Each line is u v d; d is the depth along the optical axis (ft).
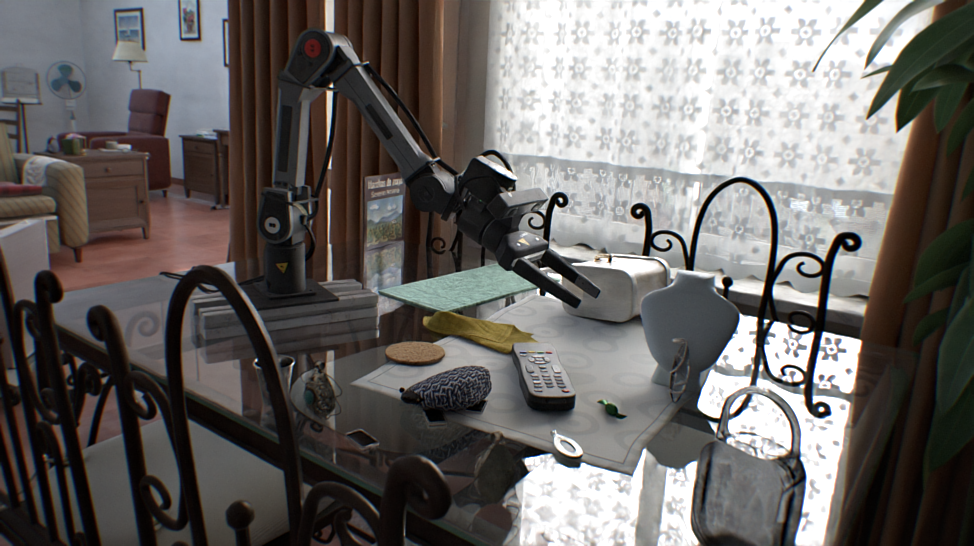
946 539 4.437
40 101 26.653
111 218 15.992
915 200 4.272
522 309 4.331
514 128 6.785
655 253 5.814
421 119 6.586
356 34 6.830
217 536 3.326
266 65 7.790
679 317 3.252
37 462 2.969
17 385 8.543
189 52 23.962
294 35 7.412
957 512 4.374
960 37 3.108
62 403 2.644
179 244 16.355
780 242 5.209
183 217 19.598
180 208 20.951
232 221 8.715
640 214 4.886
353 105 6.994
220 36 22.777
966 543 4.016
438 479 1.299
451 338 3.756
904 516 4.564
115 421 7.786
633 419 2.904
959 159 4.111
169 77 24.943
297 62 3.478
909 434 4.476
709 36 5.184
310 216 3.841
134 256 15.047
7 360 7.778
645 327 3.318
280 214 3.679
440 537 2.234
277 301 3.746
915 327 4.389
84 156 15.177
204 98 23.858
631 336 3.937
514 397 3.062
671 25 5.452
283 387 1.576
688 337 3.198
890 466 4.619
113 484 3.559
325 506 3.825
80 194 13.928
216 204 21.897
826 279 4.219
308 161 7.830
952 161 4.123
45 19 27.124
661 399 3.113
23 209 13.071
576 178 6.068
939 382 3.289
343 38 3.623
